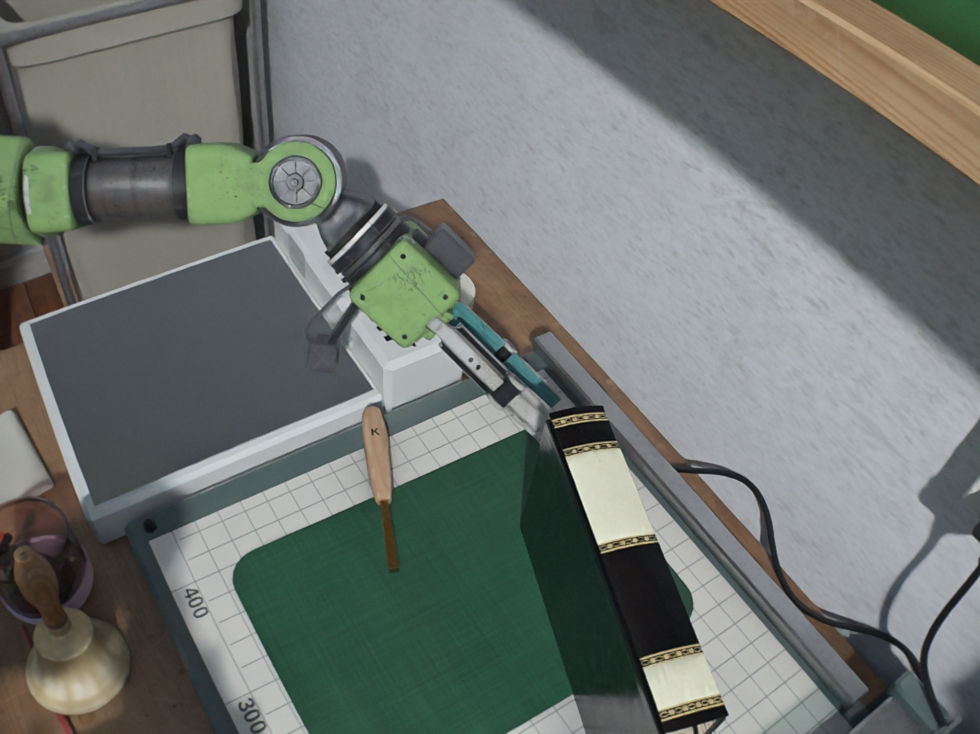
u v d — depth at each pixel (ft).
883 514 2.072
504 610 2.096
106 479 2.192
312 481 2.293
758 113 1.969
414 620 2.053
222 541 2.139
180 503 2.204
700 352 2.485
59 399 2.346
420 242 2.115
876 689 2.184
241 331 2.597
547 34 2.534
